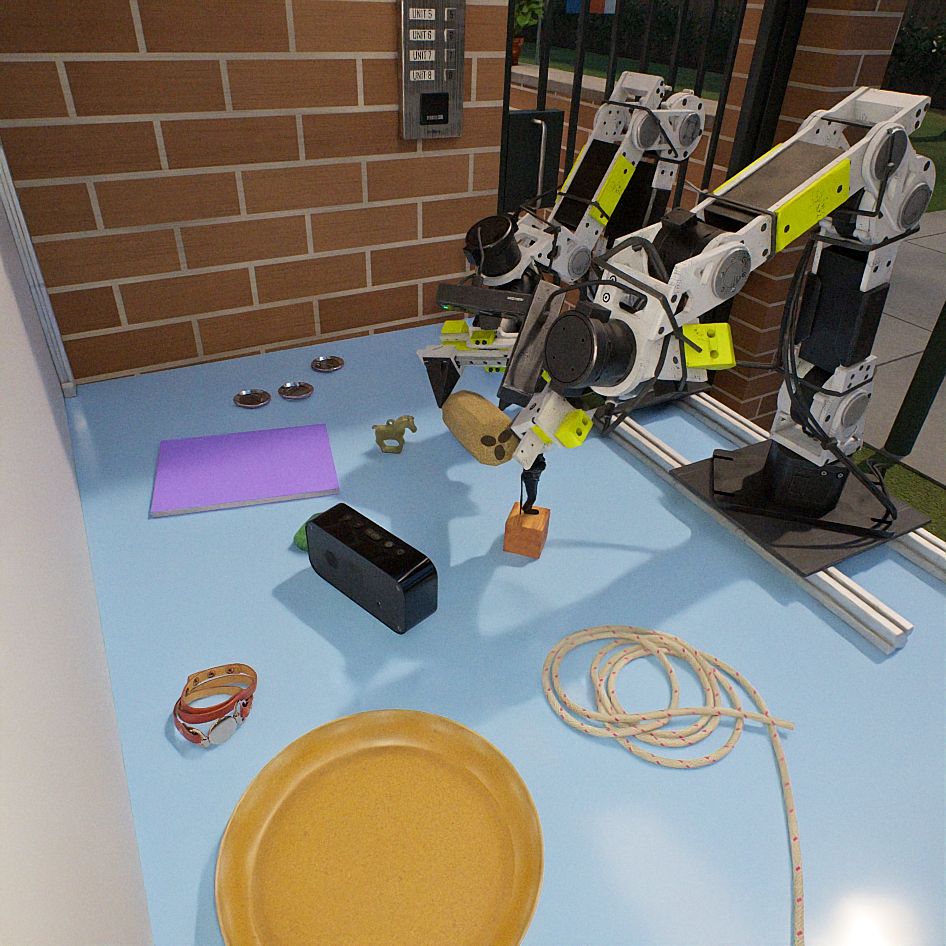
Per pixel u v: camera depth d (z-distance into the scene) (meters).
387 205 1.464
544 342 0.606
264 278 1.411
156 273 1.305
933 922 0.543
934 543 0.874
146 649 0.725
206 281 1.357
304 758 0.616
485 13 1.371
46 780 0.325
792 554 0.833
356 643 0.743
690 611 0.802
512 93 3.111
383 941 0.510
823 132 0.654
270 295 1.434
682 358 0.604
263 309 1.441
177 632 0.746
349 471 0.997
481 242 0.902
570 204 0.985
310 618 0.769
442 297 0.888
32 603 0.407
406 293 1.589
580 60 1.687
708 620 0.791
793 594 0.831
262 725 0.659
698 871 0.567
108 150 1.173
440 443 1.066
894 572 0.870
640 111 0.932
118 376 1.362
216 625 0.756
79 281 1.248
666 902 0.547
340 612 0.778
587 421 0.690
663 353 0.592
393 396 1.177
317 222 1.408
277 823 0.578
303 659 0.723
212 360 1.440
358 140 1.369
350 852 0.561
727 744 0.655
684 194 2.450
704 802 0.615
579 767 0.637
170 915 0.525
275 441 1.033
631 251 0.611
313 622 0.765
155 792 0.602
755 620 0.794
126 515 0.898
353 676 0.709
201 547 0.855
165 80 1.165
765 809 0.612
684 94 0.971
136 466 0.985
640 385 0.640
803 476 0.872
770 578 0.852
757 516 0.890
